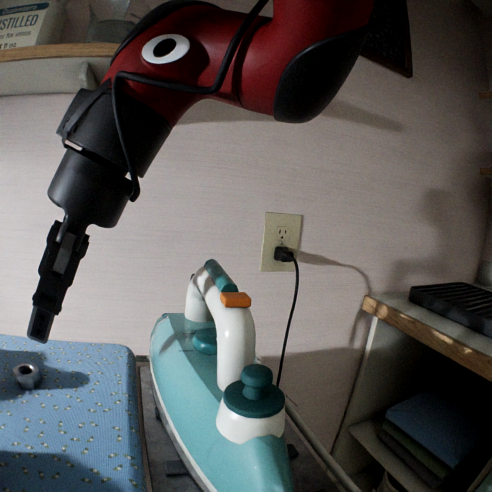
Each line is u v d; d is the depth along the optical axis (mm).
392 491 643
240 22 191
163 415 264
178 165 561
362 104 668
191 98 245
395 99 700
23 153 451
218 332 221
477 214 909
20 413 202
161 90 222
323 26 144
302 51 161
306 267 690
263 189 625
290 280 682
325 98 205
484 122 864
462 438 534
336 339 762
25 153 452
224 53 196
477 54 816
